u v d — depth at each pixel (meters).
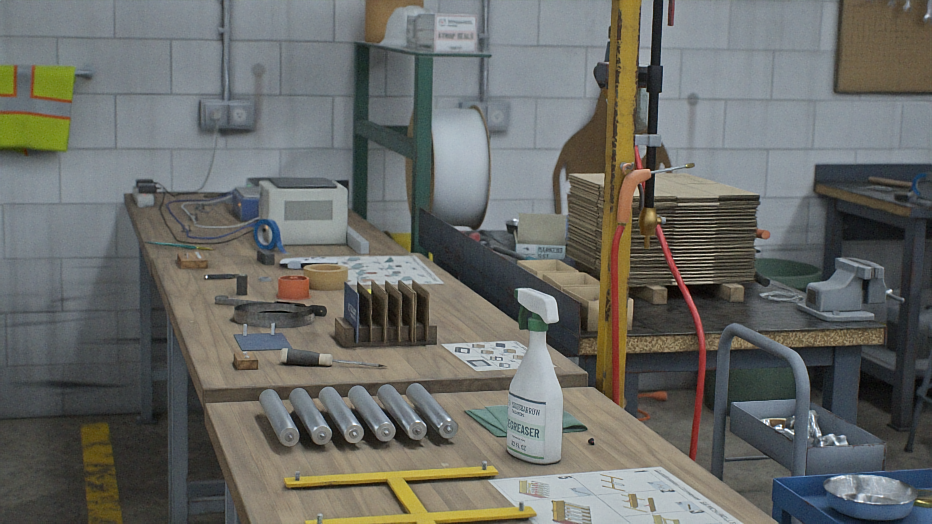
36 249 5.693
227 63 5.735
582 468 2.503
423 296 3.266
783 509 2.509
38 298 5.725
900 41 6.437
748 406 3.107
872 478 2.550
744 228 3.845
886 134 6.523
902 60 6.454
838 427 3.011
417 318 3.323
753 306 3.773
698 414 3.460
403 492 2.320
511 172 6.120
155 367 5.882
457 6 5.949
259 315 3.385
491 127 6.014
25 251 5.684
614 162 3.208
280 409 2.633
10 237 5.661
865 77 6.423
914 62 6.500
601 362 3.295
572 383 3.056
